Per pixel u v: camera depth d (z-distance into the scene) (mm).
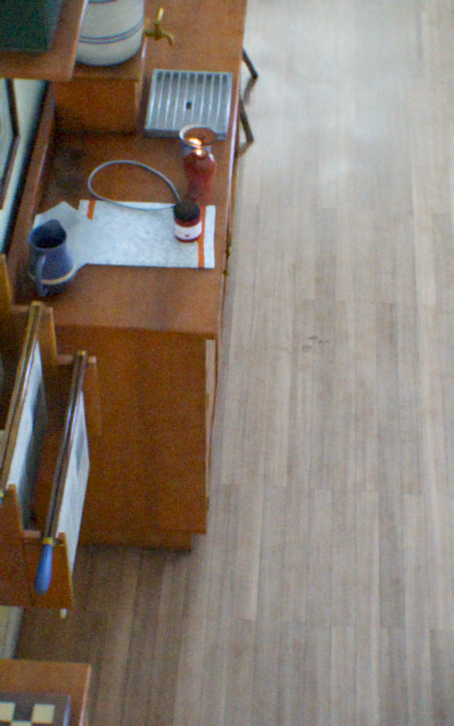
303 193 4916
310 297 4572
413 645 3708
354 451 4144
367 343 4439
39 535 2699
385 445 4162
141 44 3667
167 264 3374
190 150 3581
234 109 3789
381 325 4493
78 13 2899
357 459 4124
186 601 3787
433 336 4464
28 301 3288
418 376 4348
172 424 3503
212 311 3277
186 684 3619
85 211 3497
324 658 3677
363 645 3705
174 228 3411
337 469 4098
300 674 3644
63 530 2858
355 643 3709
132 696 3593
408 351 4419
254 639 3712
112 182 3579
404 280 4633
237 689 3612
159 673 3639
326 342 4438
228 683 3623
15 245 3313
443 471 4100
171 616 3755
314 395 4289
